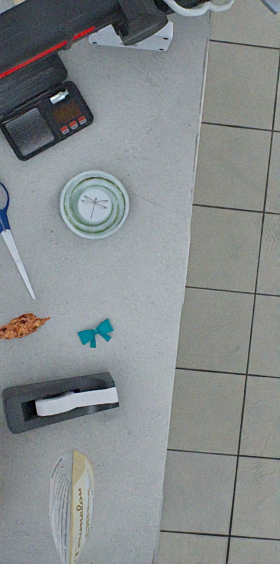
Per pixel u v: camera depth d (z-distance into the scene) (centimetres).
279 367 194.0
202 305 192.3
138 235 110.6
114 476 111.1
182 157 110.8
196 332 192.3
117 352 110.7
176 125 110.6
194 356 192.4
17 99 108.8
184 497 193.0
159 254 110.9
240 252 192.7
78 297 110.2
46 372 110.1
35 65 108.9
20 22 77.5
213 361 192.8
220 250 192.3
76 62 109.4
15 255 109.1
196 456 193.0
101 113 109.8
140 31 83.9
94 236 107.9
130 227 110.5
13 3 108.6
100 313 110.4
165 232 110.9
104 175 107.9
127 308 110.7
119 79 109.9
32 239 109.5
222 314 192.7
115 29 85.2
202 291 192.2
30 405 107.4
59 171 109.6
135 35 84.5
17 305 109.6
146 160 110.4
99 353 110.6
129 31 81.5
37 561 110.6
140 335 110.9
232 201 192.3
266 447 194.2
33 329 106.3
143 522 111.6
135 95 110.1
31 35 77.6
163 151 110.6
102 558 111.2
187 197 111.0
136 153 110.3
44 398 107.4
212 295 192.4
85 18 77.5
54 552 110.7
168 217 110.9
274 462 194.5
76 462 104.0
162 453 111.5
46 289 109.8
